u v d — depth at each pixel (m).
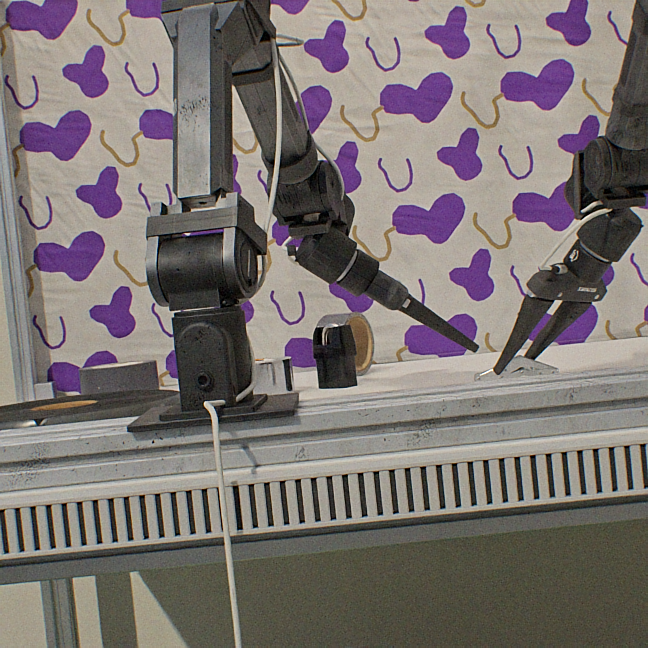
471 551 2.072
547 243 1.968
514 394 0.996
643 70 1.233
